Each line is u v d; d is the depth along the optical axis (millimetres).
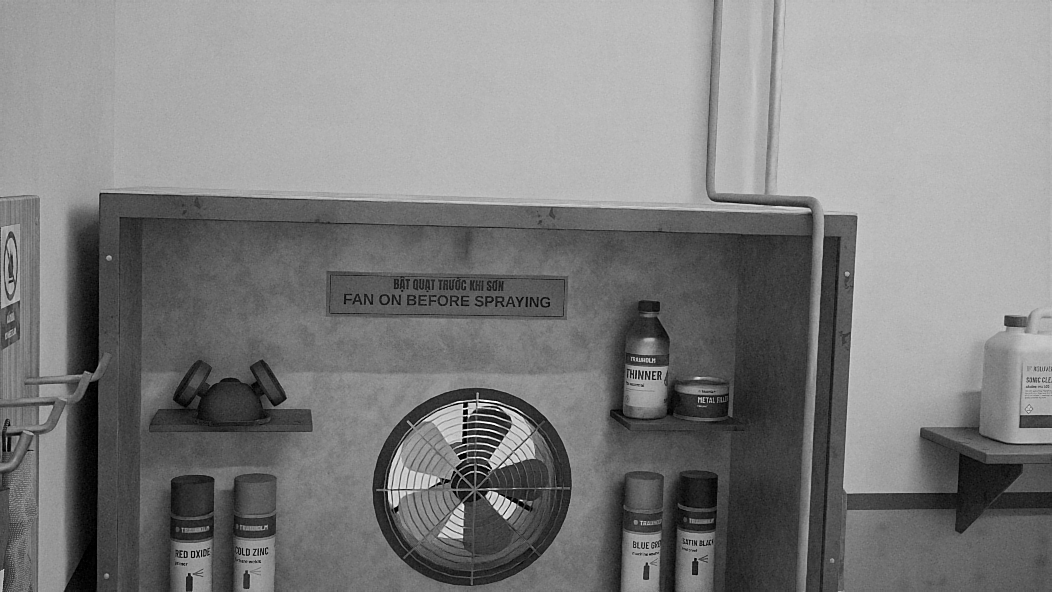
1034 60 2346
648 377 2149
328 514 2182
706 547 2200
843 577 2300
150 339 2106
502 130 2188
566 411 2239
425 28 2151
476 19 2164
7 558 1014
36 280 1352
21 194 1362
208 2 2087
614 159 2227
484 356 2205
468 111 2175
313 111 2131
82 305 1781
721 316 2273
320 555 2186
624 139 2227
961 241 2353
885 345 2345
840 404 1833
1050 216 2379
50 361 1546
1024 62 2343
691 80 2238
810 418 1799
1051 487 2428
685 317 2262
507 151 2193
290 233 2130
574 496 2255
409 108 2158
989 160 2348
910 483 2378
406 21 2144
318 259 2142
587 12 2196
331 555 2189
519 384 2220
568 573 2265
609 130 2221
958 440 2249
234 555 2080
